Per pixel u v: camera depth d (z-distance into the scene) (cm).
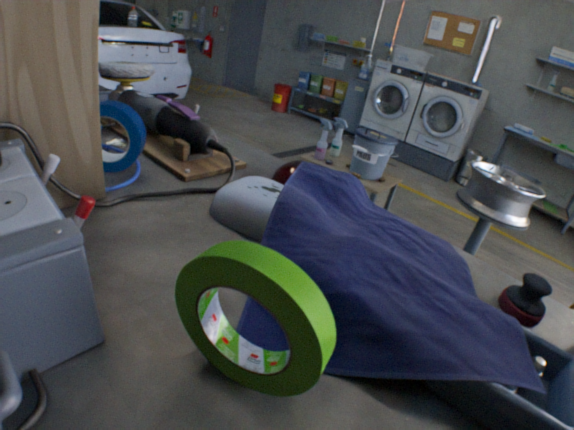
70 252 19.5
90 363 23.3
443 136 368.3
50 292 19.4
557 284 221.8
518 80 347.4
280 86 517.8
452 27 375.9
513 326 29.7
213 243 40.7
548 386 27.8
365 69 438.5
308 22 510.6
